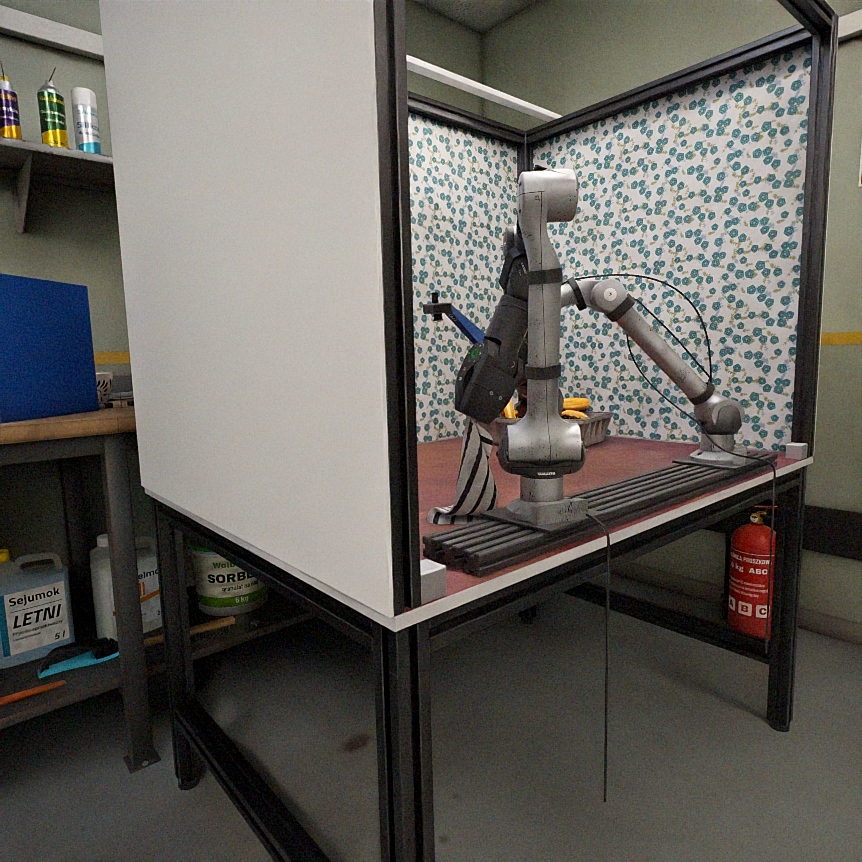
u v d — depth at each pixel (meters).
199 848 1.242
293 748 1.552
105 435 1.384
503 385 0.987
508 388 0.993
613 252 1.858
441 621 0.695
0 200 1.736
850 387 1.955
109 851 1.240
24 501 1.833
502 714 1.675
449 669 1.922
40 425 1.263
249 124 0.762
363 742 1.569
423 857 0.708
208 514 1.024
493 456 1.606
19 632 1.569
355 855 1.214
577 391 2.012
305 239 0.684
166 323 1.093
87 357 1.495
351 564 0.679
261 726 1.649
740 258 1.577
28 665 1.573
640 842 1.228
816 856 1.183
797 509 1.480
